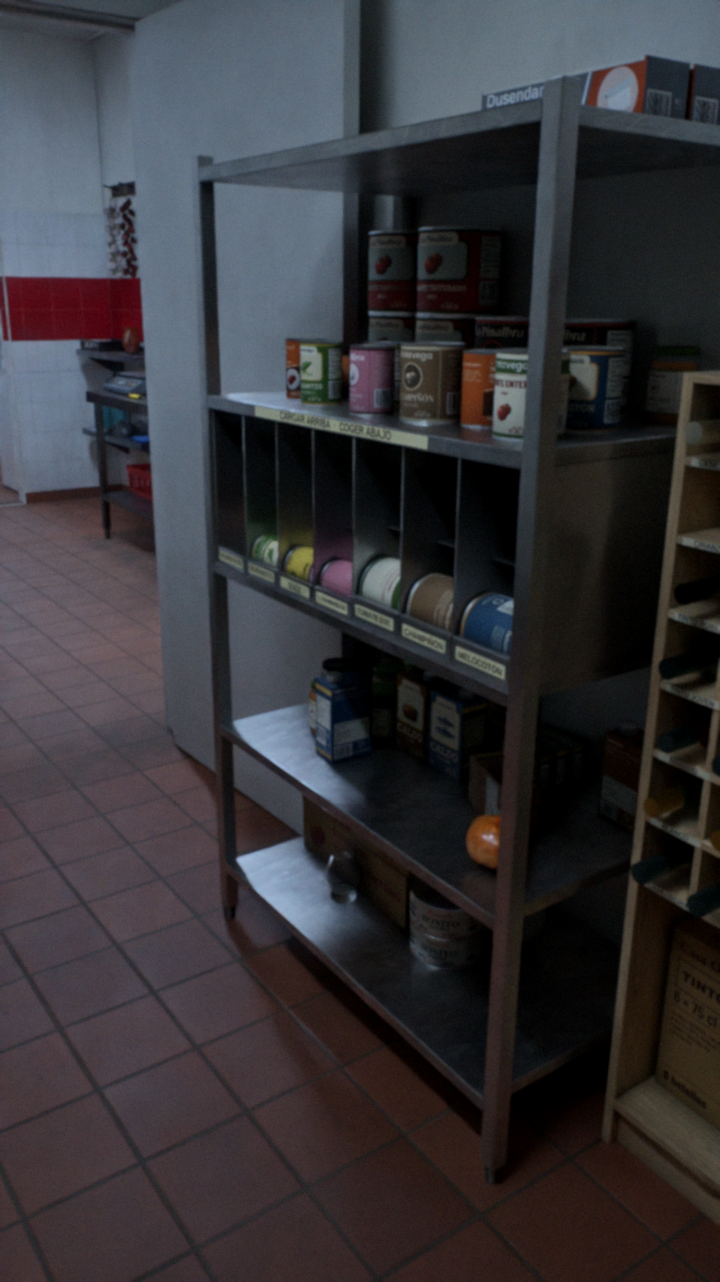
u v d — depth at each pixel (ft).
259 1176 5.580
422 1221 5.318
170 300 9.124
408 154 4.875
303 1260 5.097
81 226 22.284
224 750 7.389
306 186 6.369
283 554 6.258
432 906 6.357
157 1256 5.111
